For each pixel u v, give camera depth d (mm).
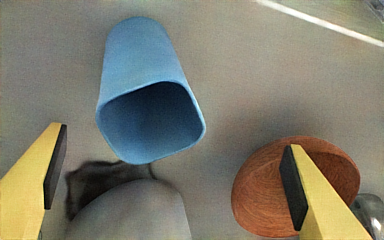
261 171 518
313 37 428
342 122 498
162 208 479
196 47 419
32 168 162
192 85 444
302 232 168
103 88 333
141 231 456
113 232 466
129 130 374
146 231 455
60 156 177
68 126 456
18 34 390
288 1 421
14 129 450
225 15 403
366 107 489
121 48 357
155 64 327
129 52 348
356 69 457
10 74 412
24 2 374
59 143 176
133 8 388
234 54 428
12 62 405
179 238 461
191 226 575
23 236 138
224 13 401
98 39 402
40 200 158
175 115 375
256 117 479
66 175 495
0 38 390
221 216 570
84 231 494
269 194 530
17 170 160
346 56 446
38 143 173
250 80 449
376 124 506
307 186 169
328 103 479
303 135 503
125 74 330
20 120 444
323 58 444
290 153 185
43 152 169
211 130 482
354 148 525
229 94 456
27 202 149
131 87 314
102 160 489
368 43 440
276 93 463
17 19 382
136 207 477
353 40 435
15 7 375
